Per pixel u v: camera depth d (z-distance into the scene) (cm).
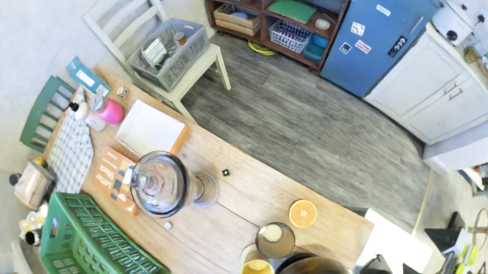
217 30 160.6
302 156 126.0
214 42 156.8
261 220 45.9
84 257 38.7
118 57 78.8
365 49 92.6
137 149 51.0
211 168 49.8
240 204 47.1
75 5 42.7
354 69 111.9
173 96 88.7
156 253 42.3
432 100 86.4
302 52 136.9
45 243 26.0
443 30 52.8
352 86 127.1
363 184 119.7
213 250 43.3
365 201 116.1
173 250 42.9
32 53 34.1
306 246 43.7
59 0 33.1
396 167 122.8
